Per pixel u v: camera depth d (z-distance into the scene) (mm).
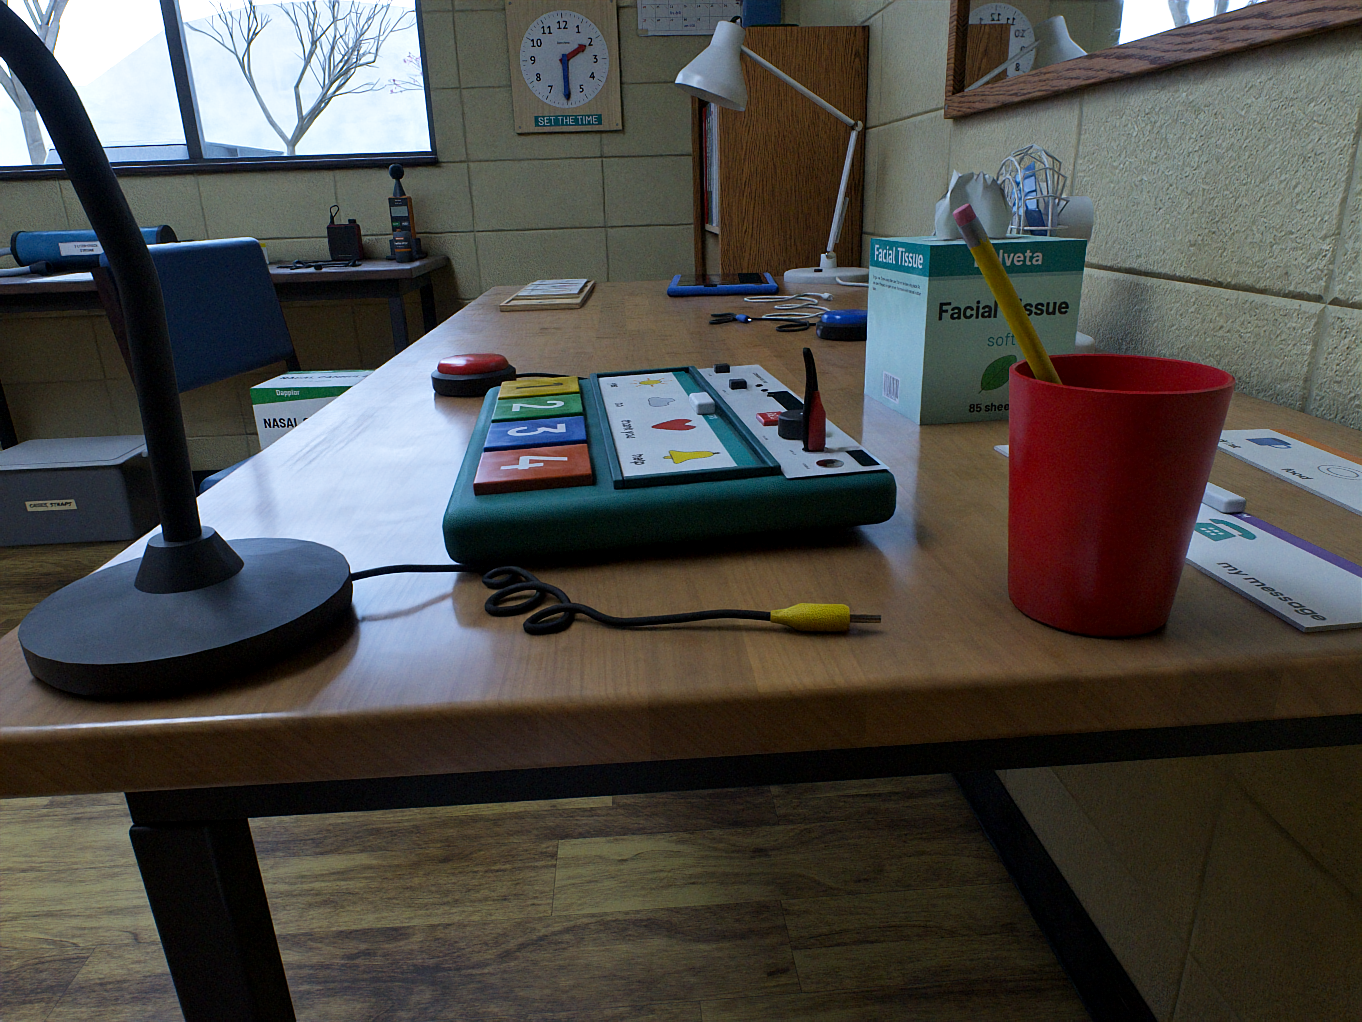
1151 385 352
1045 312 626
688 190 2746
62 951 1158
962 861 1271
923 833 1329
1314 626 331
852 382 790
